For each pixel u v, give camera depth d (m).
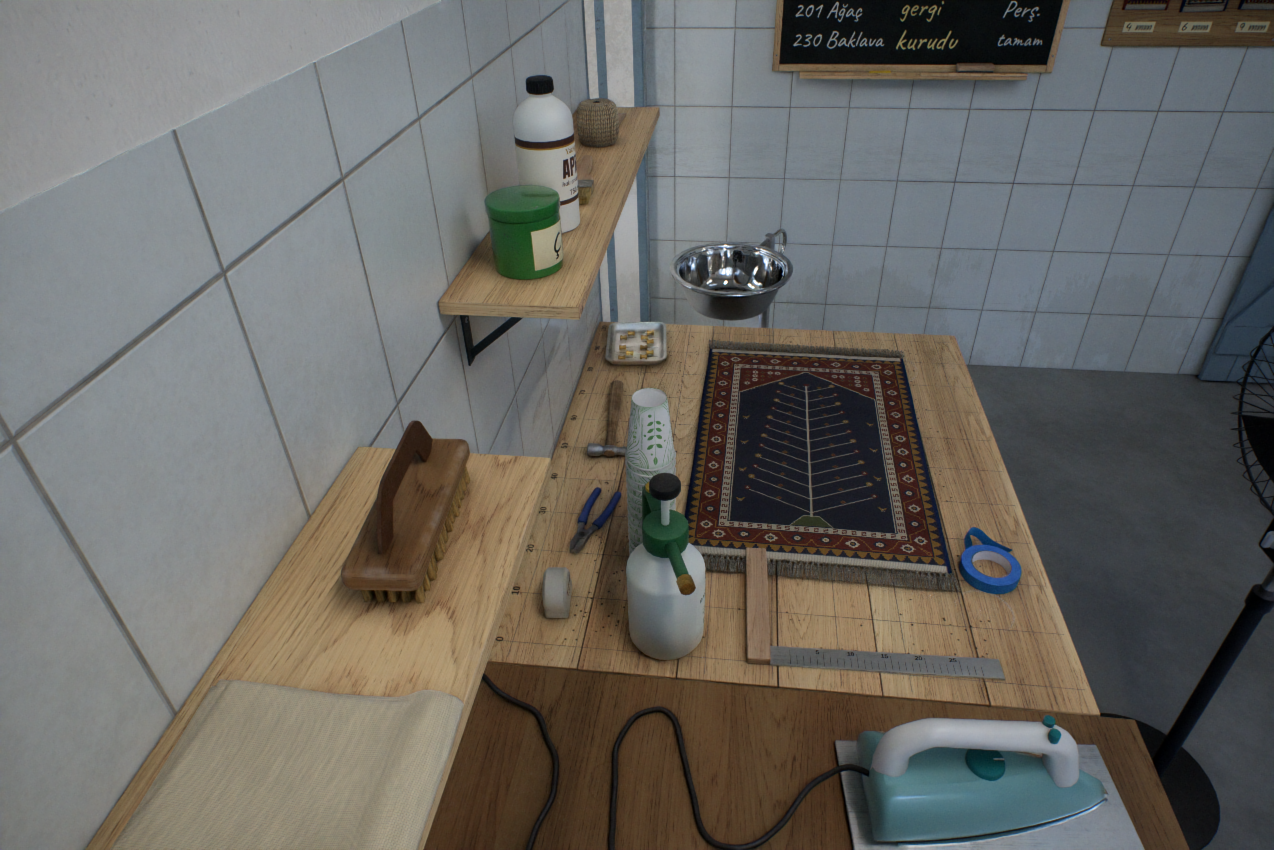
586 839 0.921
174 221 0.522
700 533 1.427
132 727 0.509
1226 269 2.932
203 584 0.570
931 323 3.194
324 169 0.703
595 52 2.762
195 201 0.541
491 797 0.964
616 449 1.619
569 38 1.602
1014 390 3.122
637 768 0.990
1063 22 2.529
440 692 0.529
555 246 1.013
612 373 1.887
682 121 2.858
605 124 1.438
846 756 0.987
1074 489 2.641
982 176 2.845
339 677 0.567
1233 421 2.929
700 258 2.362
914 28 2.592
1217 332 3.074
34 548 0.430
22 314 0.415
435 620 0.608
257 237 0.612
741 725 1.036
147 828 0.473
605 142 1.460
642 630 1.187
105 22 0.461
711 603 1.308
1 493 0.409
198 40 0.538
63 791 0.458
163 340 0.518
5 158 0.403
